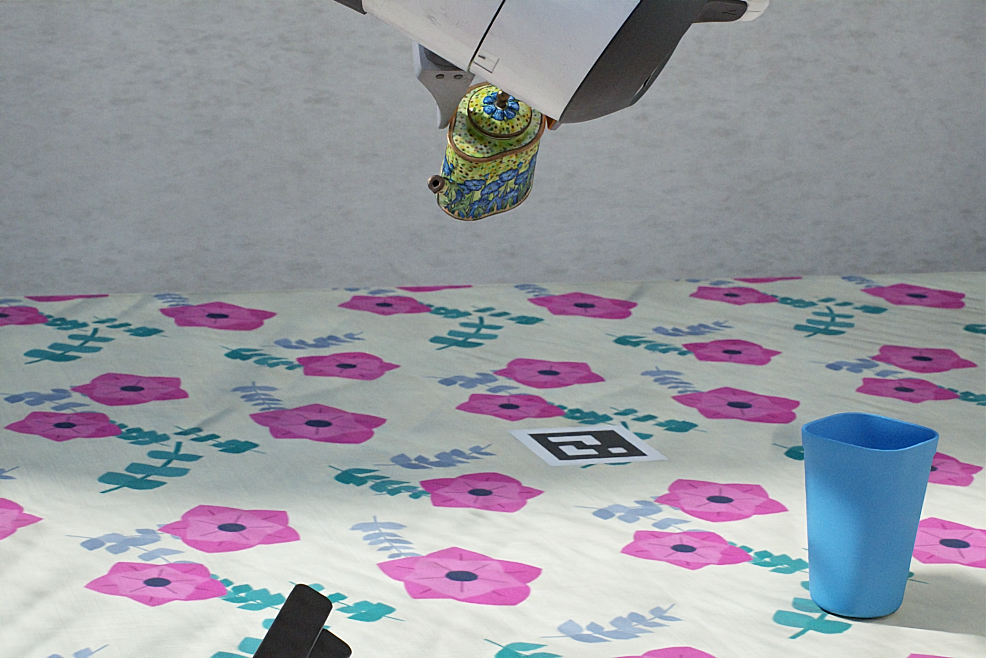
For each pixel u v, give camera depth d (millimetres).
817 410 1733
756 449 1629
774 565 1398
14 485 1473
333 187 2137
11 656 1205
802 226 2302
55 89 2035
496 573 1361
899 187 2327
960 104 2327
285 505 1461
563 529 1443
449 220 2181
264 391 1709
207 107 2082
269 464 1540
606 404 1721
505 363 1819
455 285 2069
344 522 1435
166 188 2087
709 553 1413
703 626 1295
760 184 2276
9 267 2058
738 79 2243
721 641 1275
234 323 1899
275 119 2105
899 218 2335
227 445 1576
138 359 1777
